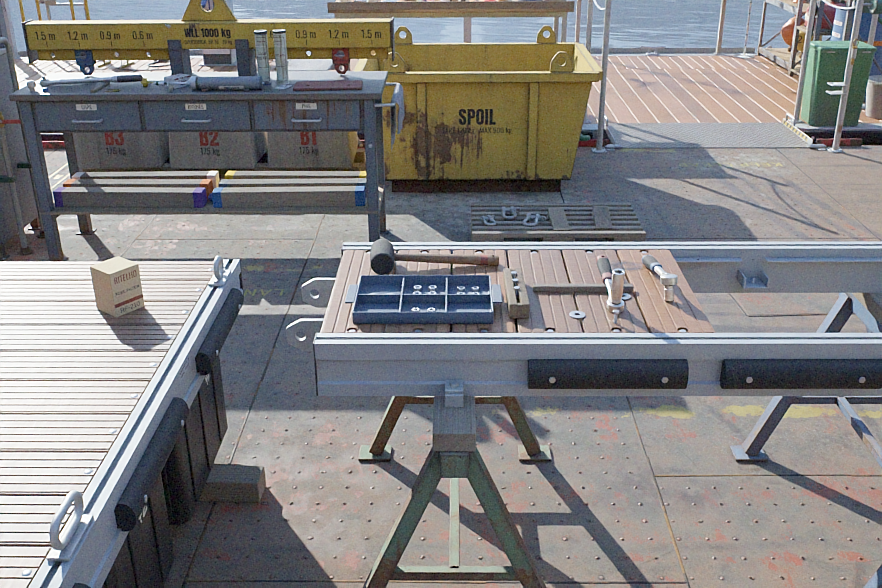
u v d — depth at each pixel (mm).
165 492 2472
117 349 2309
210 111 4104
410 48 5750
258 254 4494
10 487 1790
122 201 4340
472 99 5019
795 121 6463
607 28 5747
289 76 4373
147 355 2276
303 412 3182
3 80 4432
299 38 4286
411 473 2857
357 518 2660
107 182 4456
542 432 3060
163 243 4635
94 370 2209
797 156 5958
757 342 2004
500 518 2063
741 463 2892
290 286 4146
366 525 2631
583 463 2899
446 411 2005
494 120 5065
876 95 6772
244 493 2714
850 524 2620
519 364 2035
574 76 4918
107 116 4118
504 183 5310
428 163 5169
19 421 2009
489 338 2044
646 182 5482
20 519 1701
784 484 2793
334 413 3175
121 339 2358
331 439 3030
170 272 2746
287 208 4324
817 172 5646
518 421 2871
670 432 3055
